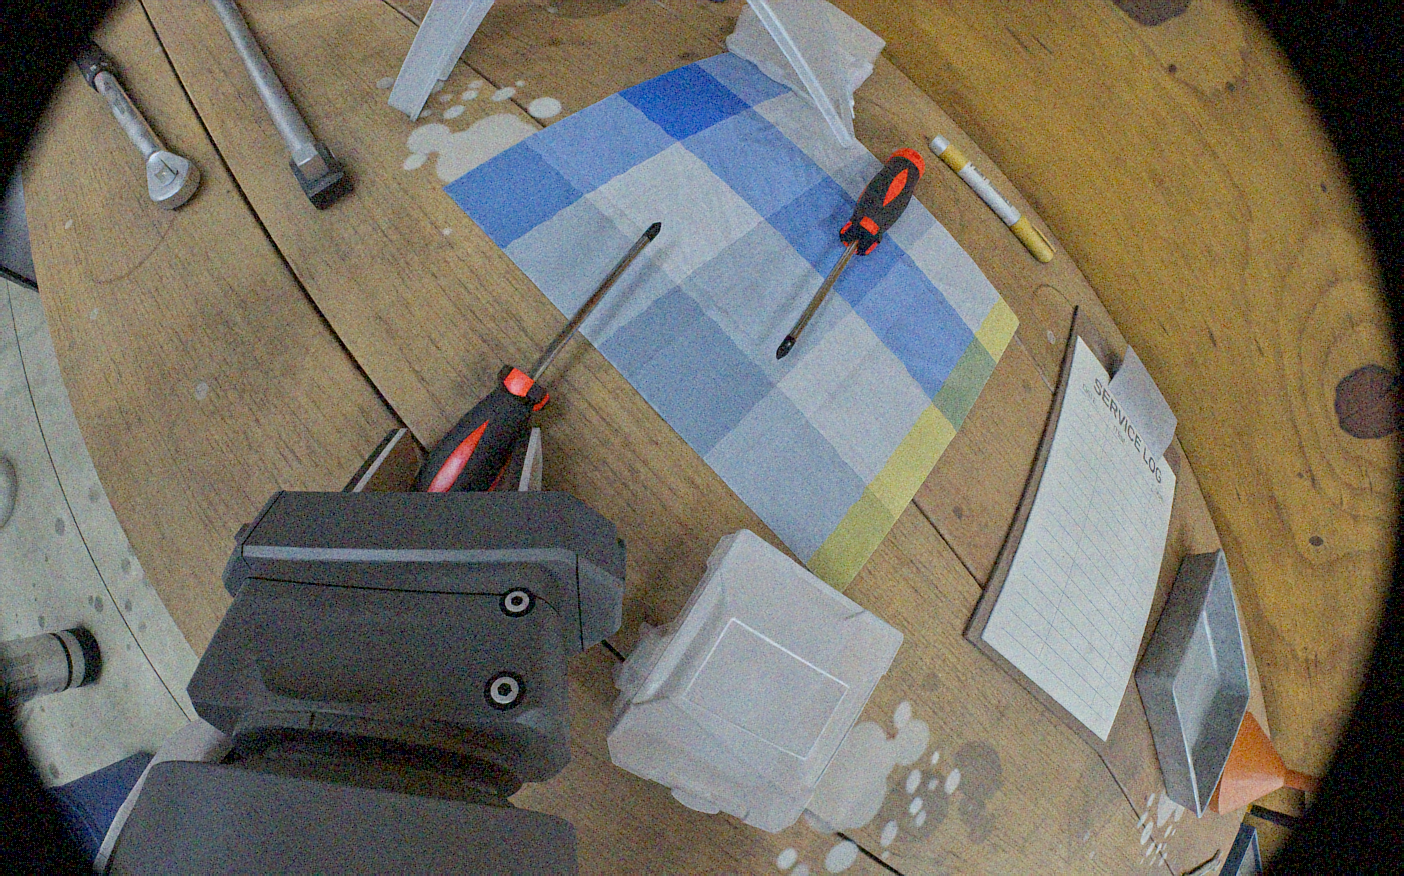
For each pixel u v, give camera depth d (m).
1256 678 0.329
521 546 0.100
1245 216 0.172
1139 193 0.231
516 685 0.073
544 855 0.054
